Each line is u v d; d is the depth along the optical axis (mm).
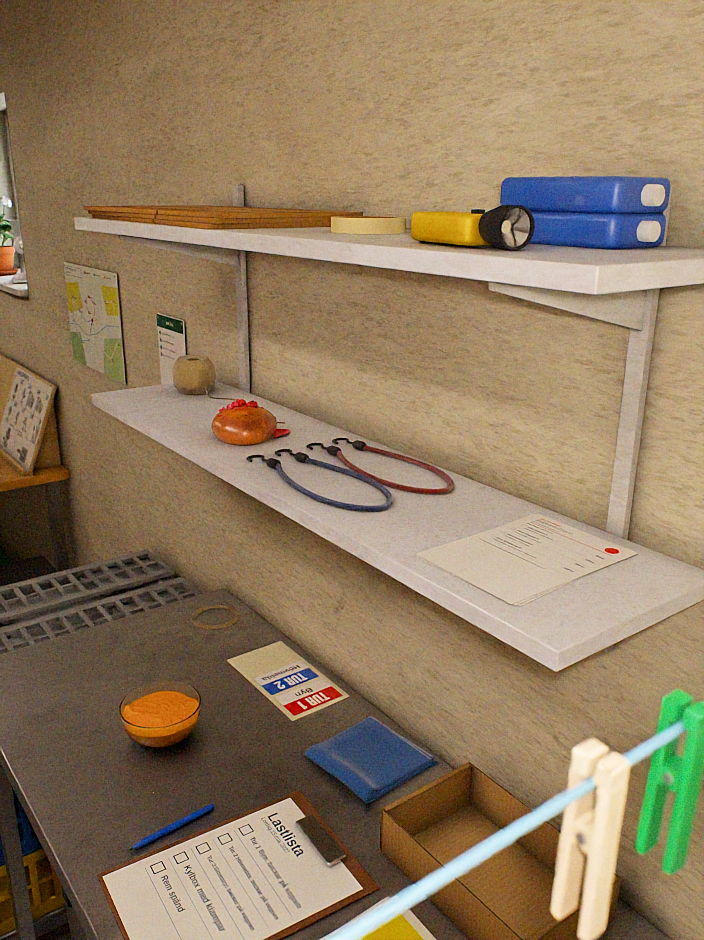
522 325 1076
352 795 1308
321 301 1435
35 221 2647
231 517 1890
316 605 1650
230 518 1895
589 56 922
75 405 2672
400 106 1183
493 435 1157
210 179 1672
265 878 1143
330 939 211
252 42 1457
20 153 2639
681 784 300
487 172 1075
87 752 1402
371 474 1176
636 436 950
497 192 1067
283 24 1373
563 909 292
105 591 2074
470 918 1047
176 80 1709
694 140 843
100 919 1083
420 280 1219
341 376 1429
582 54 929
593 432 1016
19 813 2005
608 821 267
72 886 1133
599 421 1005
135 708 1443
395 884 1141
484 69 1046
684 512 934
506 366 1112
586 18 916
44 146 2442
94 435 2574
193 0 1593
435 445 1262
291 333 1534
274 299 1560
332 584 1585
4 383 3169
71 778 1340
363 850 1200
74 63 2135
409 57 1150
